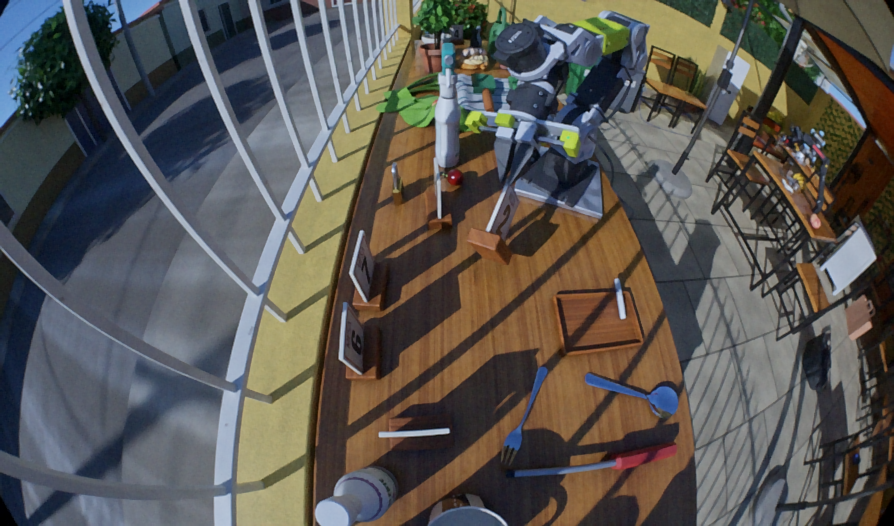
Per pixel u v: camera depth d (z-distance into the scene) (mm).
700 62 2771
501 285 466
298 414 340
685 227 1690
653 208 1784
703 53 2621
